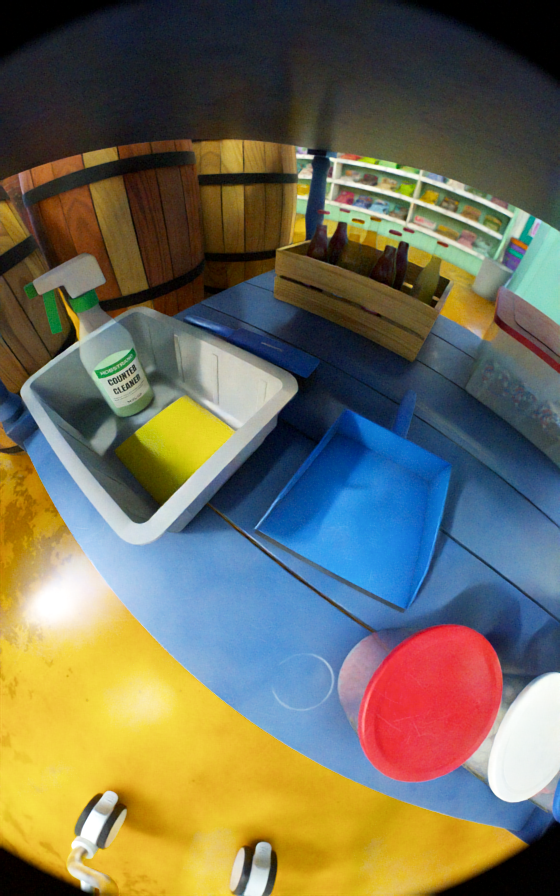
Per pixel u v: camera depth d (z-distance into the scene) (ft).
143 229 1.482
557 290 2.750
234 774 0.877
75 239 1.324
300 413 1.424
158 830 0.563
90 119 0.277
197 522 1.098
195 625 0.876
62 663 1.144
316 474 1.226
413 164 1.135
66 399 1.217
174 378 1.508
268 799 0.776
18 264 1.069
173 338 1.258
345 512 1.131
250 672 0.790
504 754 0.304
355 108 0.326
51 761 0.718
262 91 0.277
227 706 1.133
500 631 0.806
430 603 0.915
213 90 0.261
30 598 1.338
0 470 1.854
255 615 0.909
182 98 0.287
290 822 0.667
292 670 0.796
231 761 0.929
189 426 1.301
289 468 1.248
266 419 0.901
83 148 0.554
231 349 1.099
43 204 1.049
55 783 0.619
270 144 1.618
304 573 0.999
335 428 1.256
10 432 1.171
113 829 0.423
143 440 1.244
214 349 1.123
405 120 0.322
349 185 5.627
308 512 1.129
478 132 0.223
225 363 1.140
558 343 1.047
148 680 1.179
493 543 1.041
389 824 0.584
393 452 1.226
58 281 0.688
